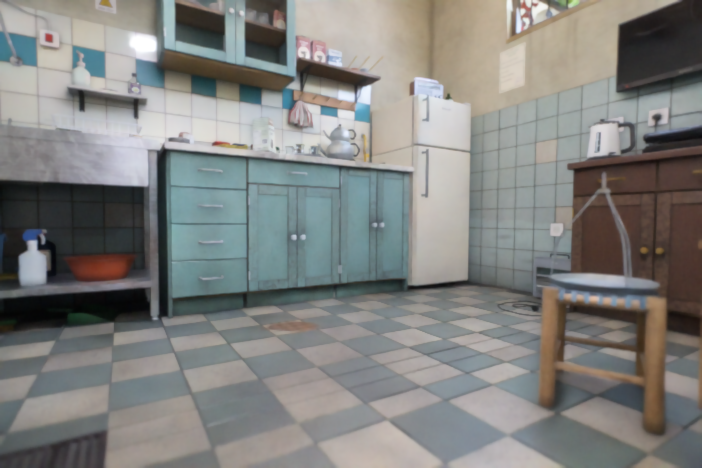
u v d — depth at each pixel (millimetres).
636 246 1813
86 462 773
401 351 1445
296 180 2218
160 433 880
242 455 798
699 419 966
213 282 1996
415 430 898
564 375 1226
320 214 2312
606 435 881
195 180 1931
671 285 1700
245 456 794
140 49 2269
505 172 2825
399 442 849
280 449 819
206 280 1977
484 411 990
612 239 1901
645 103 2068
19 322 1824
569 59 2411
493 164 2915
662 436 879
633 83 2049
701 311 1610
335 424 922
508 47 2786
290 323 1832
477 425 922
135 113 2264
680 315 1718
